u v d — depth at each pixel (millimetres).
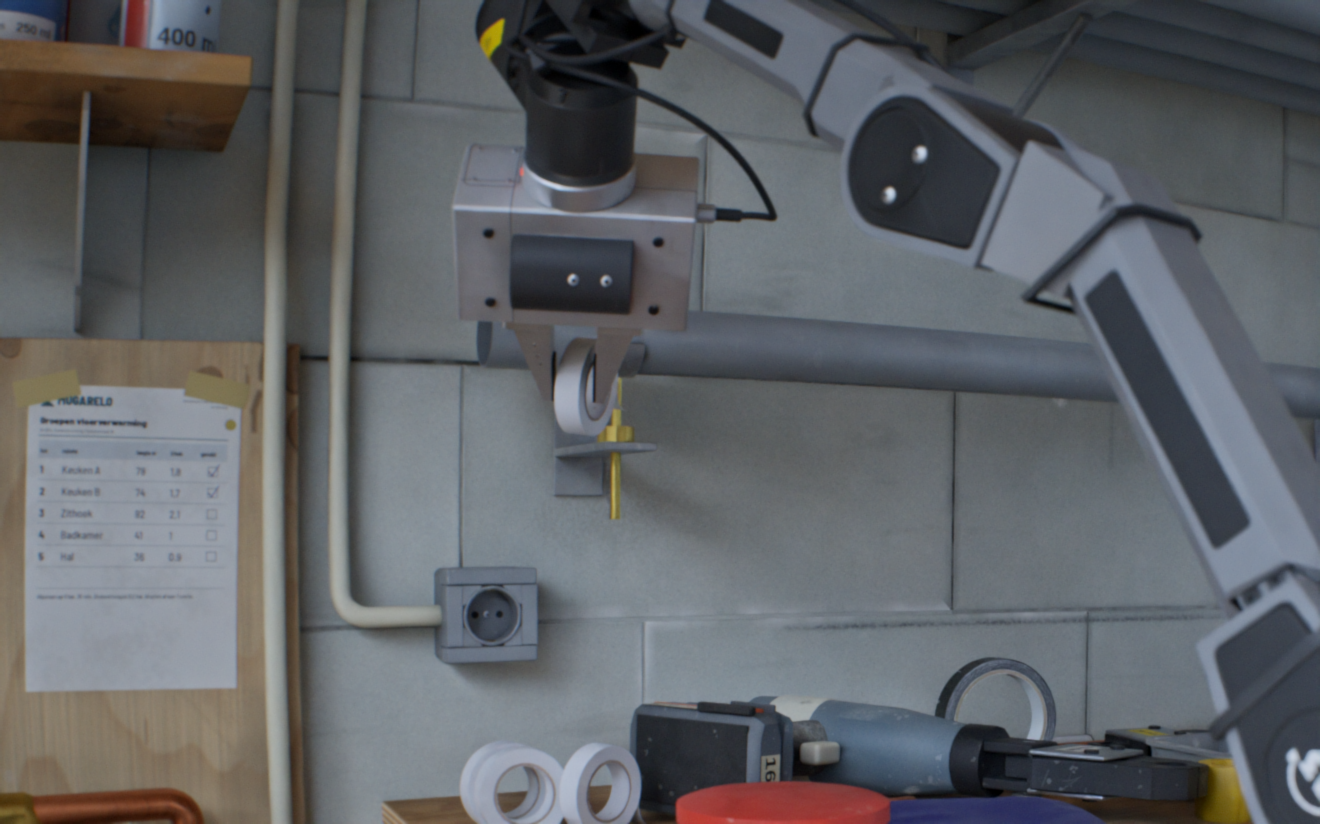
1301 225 1596
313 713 1101
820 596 1329
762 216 857
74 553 978
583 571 1210
